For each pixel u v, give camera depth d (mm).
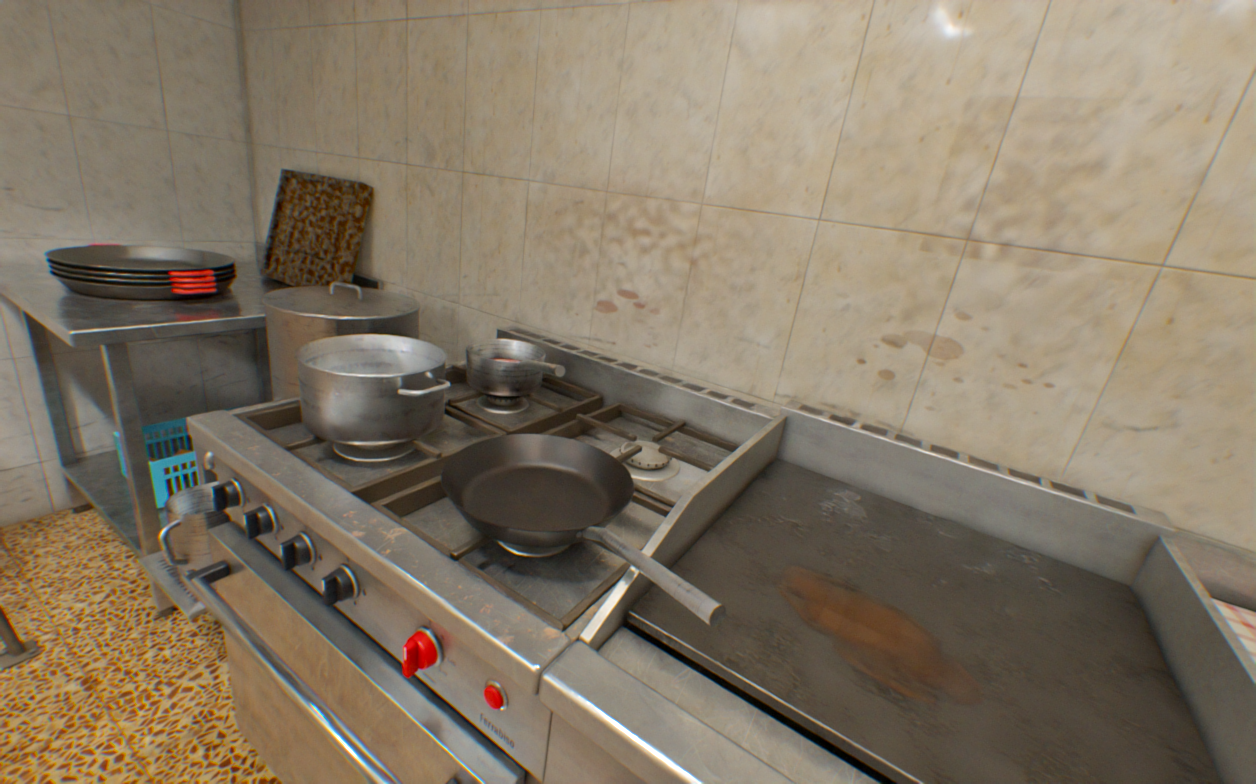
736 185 1088
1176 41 723
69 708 1280
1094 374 844
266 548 951
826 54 951
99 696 1317
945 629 656
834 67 949
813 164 1001
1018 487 875
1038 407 893
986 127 852
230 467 925
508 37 1315
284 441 961
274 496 769
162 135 1857
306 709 708
